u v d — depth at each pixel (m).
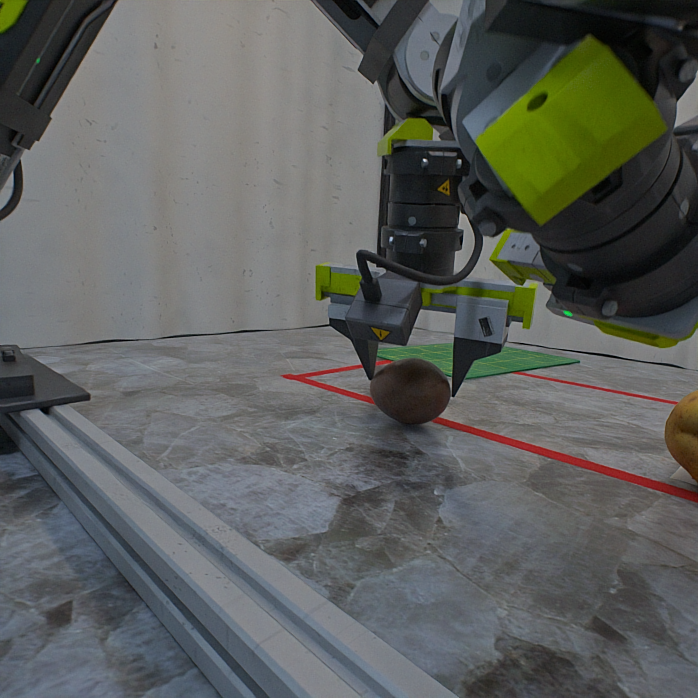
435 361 0.724
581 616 0.196
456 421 0.446
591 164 0.138
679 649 0.181
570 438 0.413
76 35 0.339
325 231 1.090
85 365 0.603
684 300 0.196
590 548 0.246
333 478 0.314
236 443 0.366
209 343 0.806
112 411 0.428
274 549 0.233
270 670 0.129
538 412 0.488
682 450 0.312
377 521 0.263
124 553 0.205
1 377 0.327
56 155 0.691
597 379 0.661
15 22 0.296
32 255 0.687
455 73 0.189
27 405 0.326
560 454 0.374
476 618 0.192
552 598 0.206
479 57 0.184
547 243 0.186
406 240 0.360
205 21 0.824
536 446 0.389
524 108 0.144
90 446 0.280
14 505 0.262
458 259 1.071
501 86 0.183
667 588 0.217
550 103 0.138
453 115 0.204
